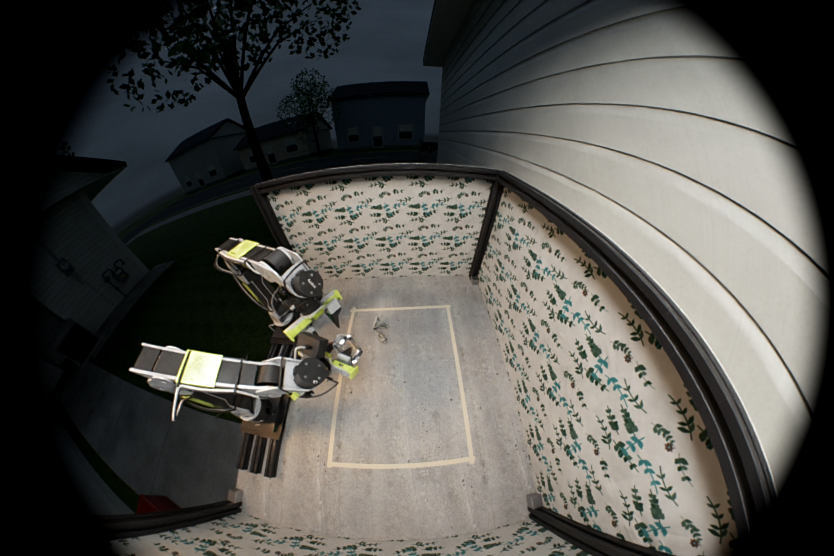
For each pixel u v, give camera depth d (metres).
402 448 0.494
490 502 0.379
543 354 0.462
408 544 0.286
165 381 0.163
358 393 0.606
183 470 0.591
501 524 0.330
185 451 0.690
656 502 0.097
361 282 0.985
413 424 0.546
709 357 0.093
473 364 0.696
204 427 0.865
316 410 0.550
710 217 0.117
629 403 0.203
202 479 0.611
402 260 0.931
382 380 0.644
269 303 0.556
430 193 0.668
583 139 0.329
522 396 0.552
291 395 0.331
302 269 0.372
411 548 0.269
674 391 0.135
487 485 0.415
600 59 0.169
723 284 0.111
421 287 0.971
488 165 0.962
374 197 0.663
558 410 0.377
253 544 0.168
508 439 0.508
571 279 0.359
